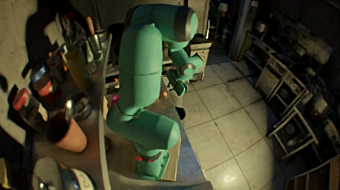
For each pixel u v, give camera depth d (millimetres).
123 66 263
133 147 652
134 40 239
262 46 1979
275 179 1038
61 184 96
